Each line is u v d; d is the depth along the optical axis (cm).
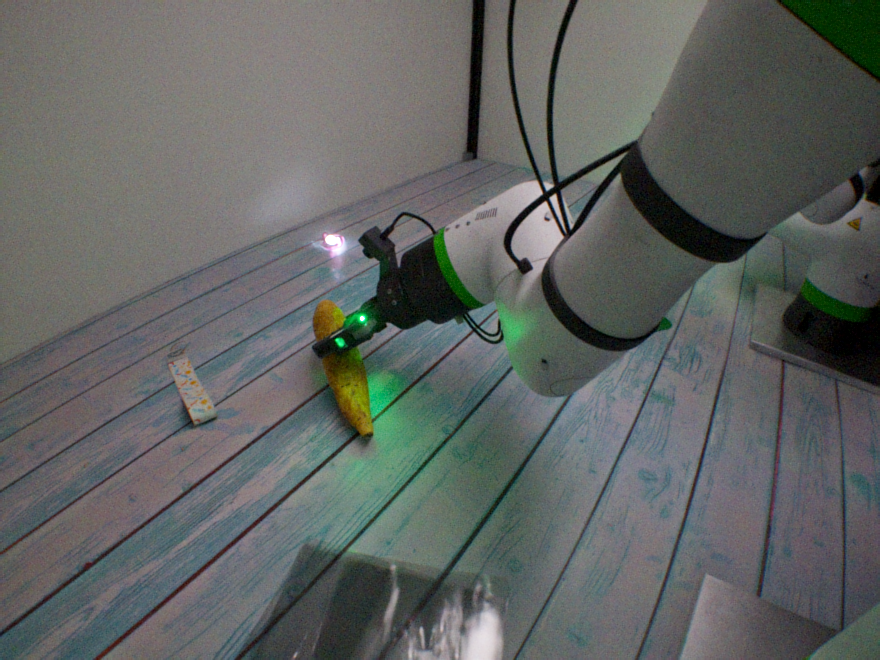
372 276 94.5
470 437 59.8
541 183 35.7
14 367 68.1
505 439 59.5
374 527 48.8
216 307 84.2
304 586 43.0
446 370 70.7
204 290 89.3
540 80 144.9
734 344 77.3
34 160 63.4
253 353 73.2
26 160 62.4
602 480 54.1
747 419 62.1
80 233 74.0
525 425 61.6
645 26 119.6
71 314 77.1
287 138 104.4
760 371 71.1
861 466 53.8
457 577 44.3
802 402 64.8
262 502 50.8
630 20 121.0
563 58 137.4
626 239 29.8
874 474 52.5
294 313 82.9
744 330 81.0
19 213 64.2
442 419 62.3
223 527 47.8
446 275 51.2
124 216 79.8
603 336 35.2
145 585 41.5
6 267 65.0
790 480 52.9
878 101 15.5
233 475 53.7
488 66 152.3
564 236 39.7
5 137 58.6
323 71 105.4
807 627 36.2
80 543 44.3
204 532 47.1
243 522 48.5
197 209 92.2
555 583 43.7
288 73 97.8
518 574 44.5
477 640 39.2
